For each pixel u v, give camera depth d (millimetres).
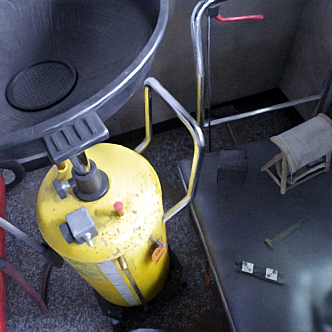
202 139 625
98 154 823
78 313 1322
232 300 785
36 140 315
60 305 1353
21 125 428
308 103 1492
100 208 726
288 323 736
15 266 1488
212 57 1440
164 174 1626
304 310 746
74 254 717
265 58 1518
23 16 553
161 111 1649
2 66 523
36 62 524
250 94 1701
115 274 814
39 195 800
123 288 941
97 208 727
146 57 327
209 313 1238
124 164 792
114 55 463
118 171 777
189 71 1475
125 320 1173
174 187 1574
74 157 632
